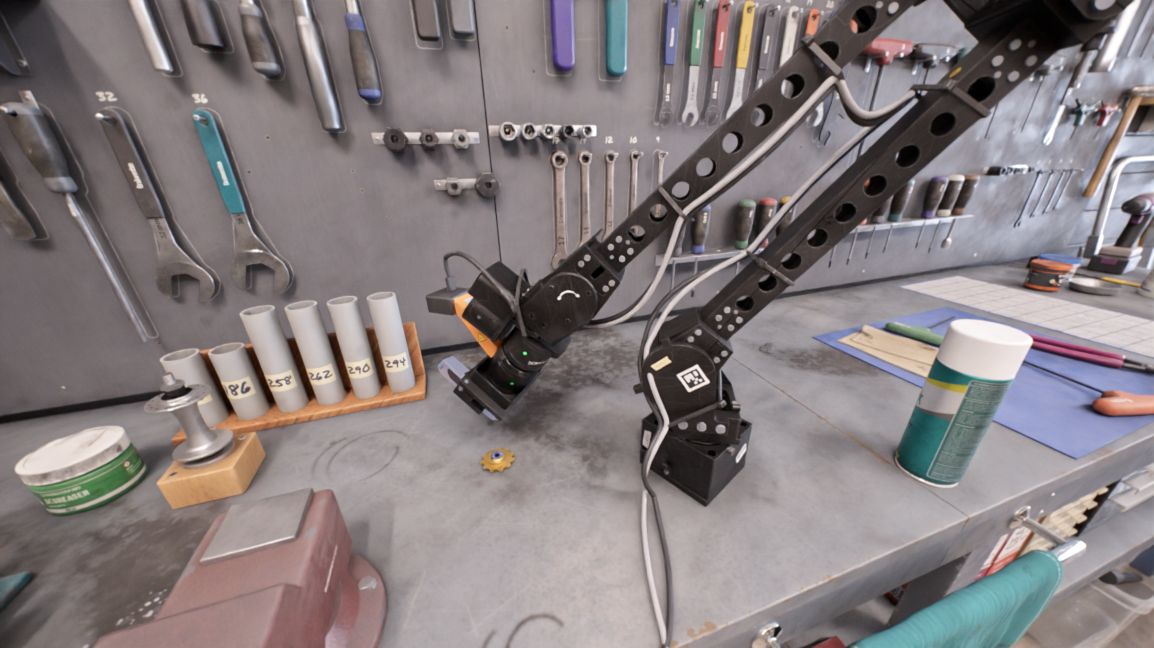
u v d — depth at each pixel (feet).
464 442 1.740
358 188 1.993
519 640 1.027
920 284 3.602
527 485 1.507
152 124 1.661
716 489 1.417
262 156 1.820
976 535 1.460
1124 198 4.550
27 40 1.467
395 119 1.931
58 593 1.162
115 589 1.170
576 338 2.696
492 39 1.933
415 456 1.665
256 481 1.552
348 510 1.416
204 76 1.656
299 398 1.916
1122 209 3.535
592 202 2.422
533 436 1.768
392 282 2.222
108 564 1.243
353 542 1.298
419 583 1.169
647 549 1.236
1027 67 0.869
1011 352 1.216
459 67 1.934
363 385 1.972
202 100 1.682
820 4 2.406
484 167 2.146
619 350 2.521
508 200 2.255
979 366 1.264
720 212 2.753
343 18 1.727
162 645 0.704
